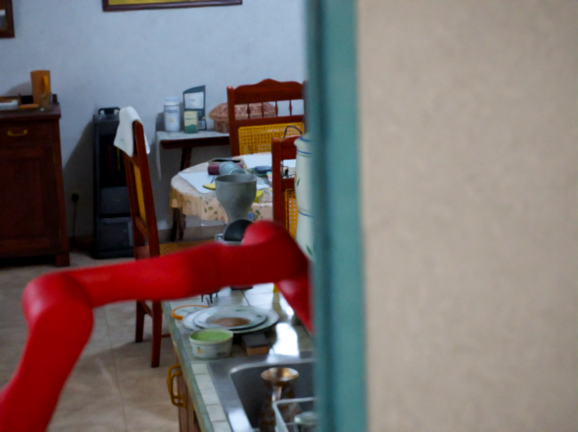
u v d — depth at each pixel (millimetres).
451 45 1230
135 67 8484
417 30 1222
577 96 1259
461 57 1233
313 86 1253
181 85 8553
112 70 8465
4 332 7072
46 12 8330
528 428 1317
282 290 2162
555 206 1277
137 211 6685
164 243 6786
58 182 8115
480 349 1293
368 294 1265
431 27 1223
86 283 2088
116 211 8331
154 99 8543
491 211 1267
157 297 2091
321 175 1271
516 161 1261
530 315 1294
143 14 8427
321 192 1274
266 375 3642
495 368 1299
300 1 8570
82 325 2024
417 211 1255
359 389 1281
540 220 1277
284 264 2087
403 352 1281
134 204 6674
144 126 8566
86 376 6407
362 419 1287
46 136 8045
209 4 8456
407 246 1261
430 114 1239
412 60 1226
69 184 8562
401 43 1222
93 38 8407
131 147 6372
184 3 8432
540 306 1294
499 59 1239
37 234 8163
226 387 3536
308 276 2146
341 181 1238
